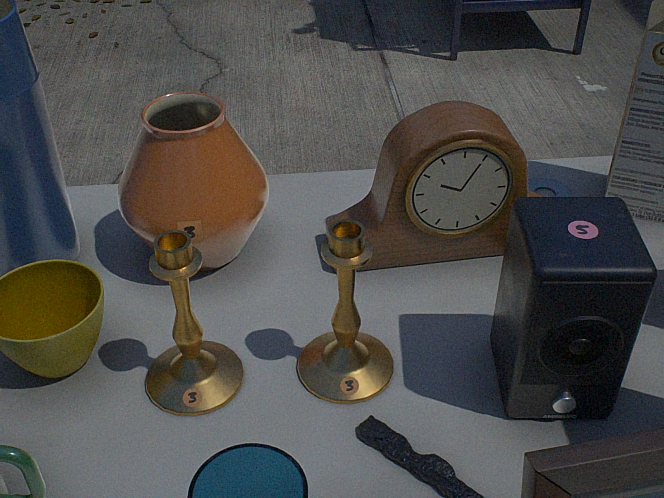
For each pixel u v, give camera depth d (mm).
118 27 3049
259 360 700
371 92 2631
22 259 754
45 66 2796
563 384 614
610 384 613
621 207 603
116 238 836
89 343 663
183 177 708
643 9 3156
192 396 656
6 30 640
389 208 748
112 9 3186
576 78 2700
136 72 2754
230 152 727
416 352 706
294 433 638
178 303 621
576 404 631
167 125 778
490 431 639
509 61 2803
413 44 2915
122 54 2866
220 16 3124
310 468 612
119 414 654
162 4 3222
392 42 2929
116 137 2419
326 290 771
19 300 697
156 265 594
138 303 758
